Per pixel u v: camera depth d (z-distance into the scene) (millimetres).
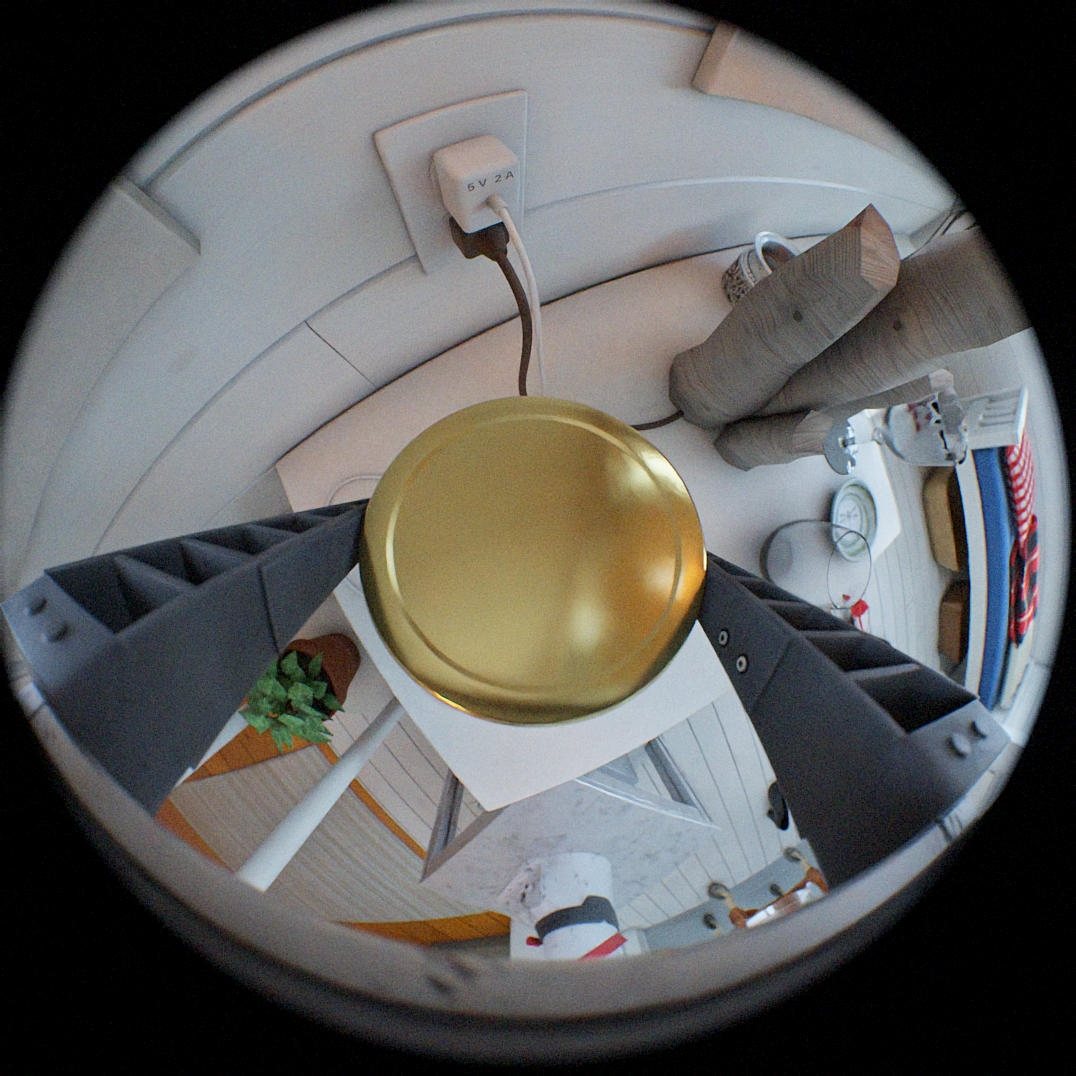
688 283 308
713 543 318
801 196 207
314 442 303
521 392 268
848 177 158
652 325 309
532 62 63
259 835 886
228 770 879
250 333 148
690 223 242
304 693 372
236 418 207
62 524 112
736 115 101
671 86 81
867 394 156
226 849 885
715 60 52
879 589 931
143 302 69
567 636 75
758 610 59
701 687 323
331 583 72
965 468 607
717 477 316
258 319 143
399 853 902
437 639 73
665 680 321
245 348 156
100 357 68
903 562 934
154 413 136
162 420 147
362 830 895
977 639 637
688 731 918
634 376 310
